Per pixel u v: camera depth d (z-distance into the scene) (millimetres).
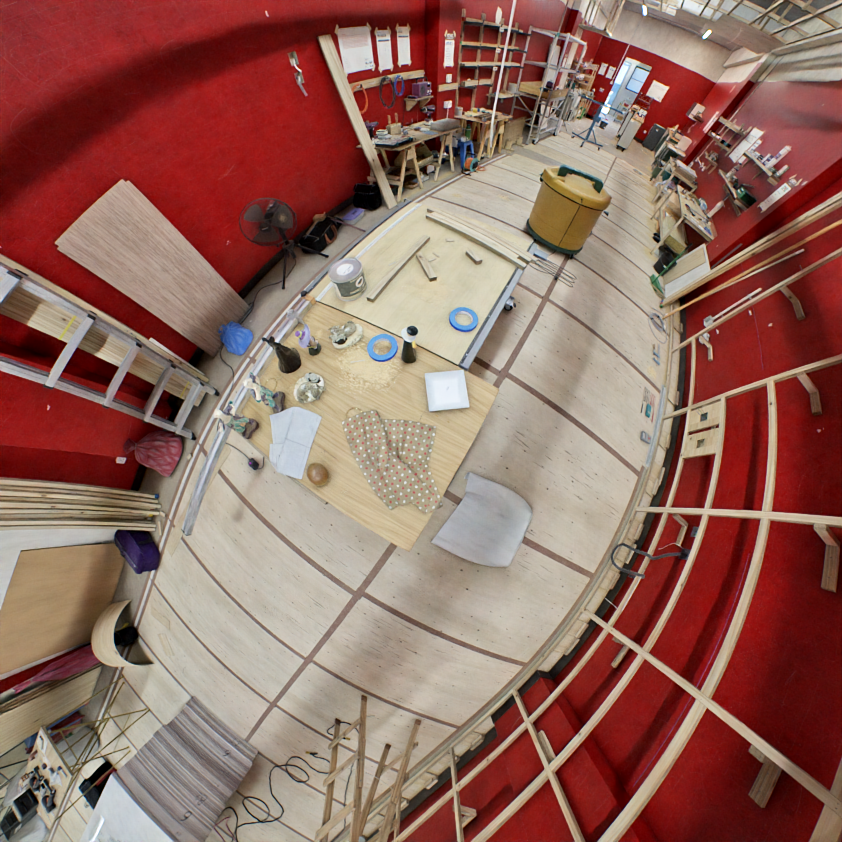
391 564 1562
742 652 408
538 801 482
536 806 467
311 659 1349
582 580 1519
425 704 1273
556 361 1865
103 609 1152
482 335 1093
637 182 3074
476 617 1478
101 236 567
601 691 838
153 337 1244
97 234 547
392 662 1380
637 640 915
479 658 1392
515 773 673
